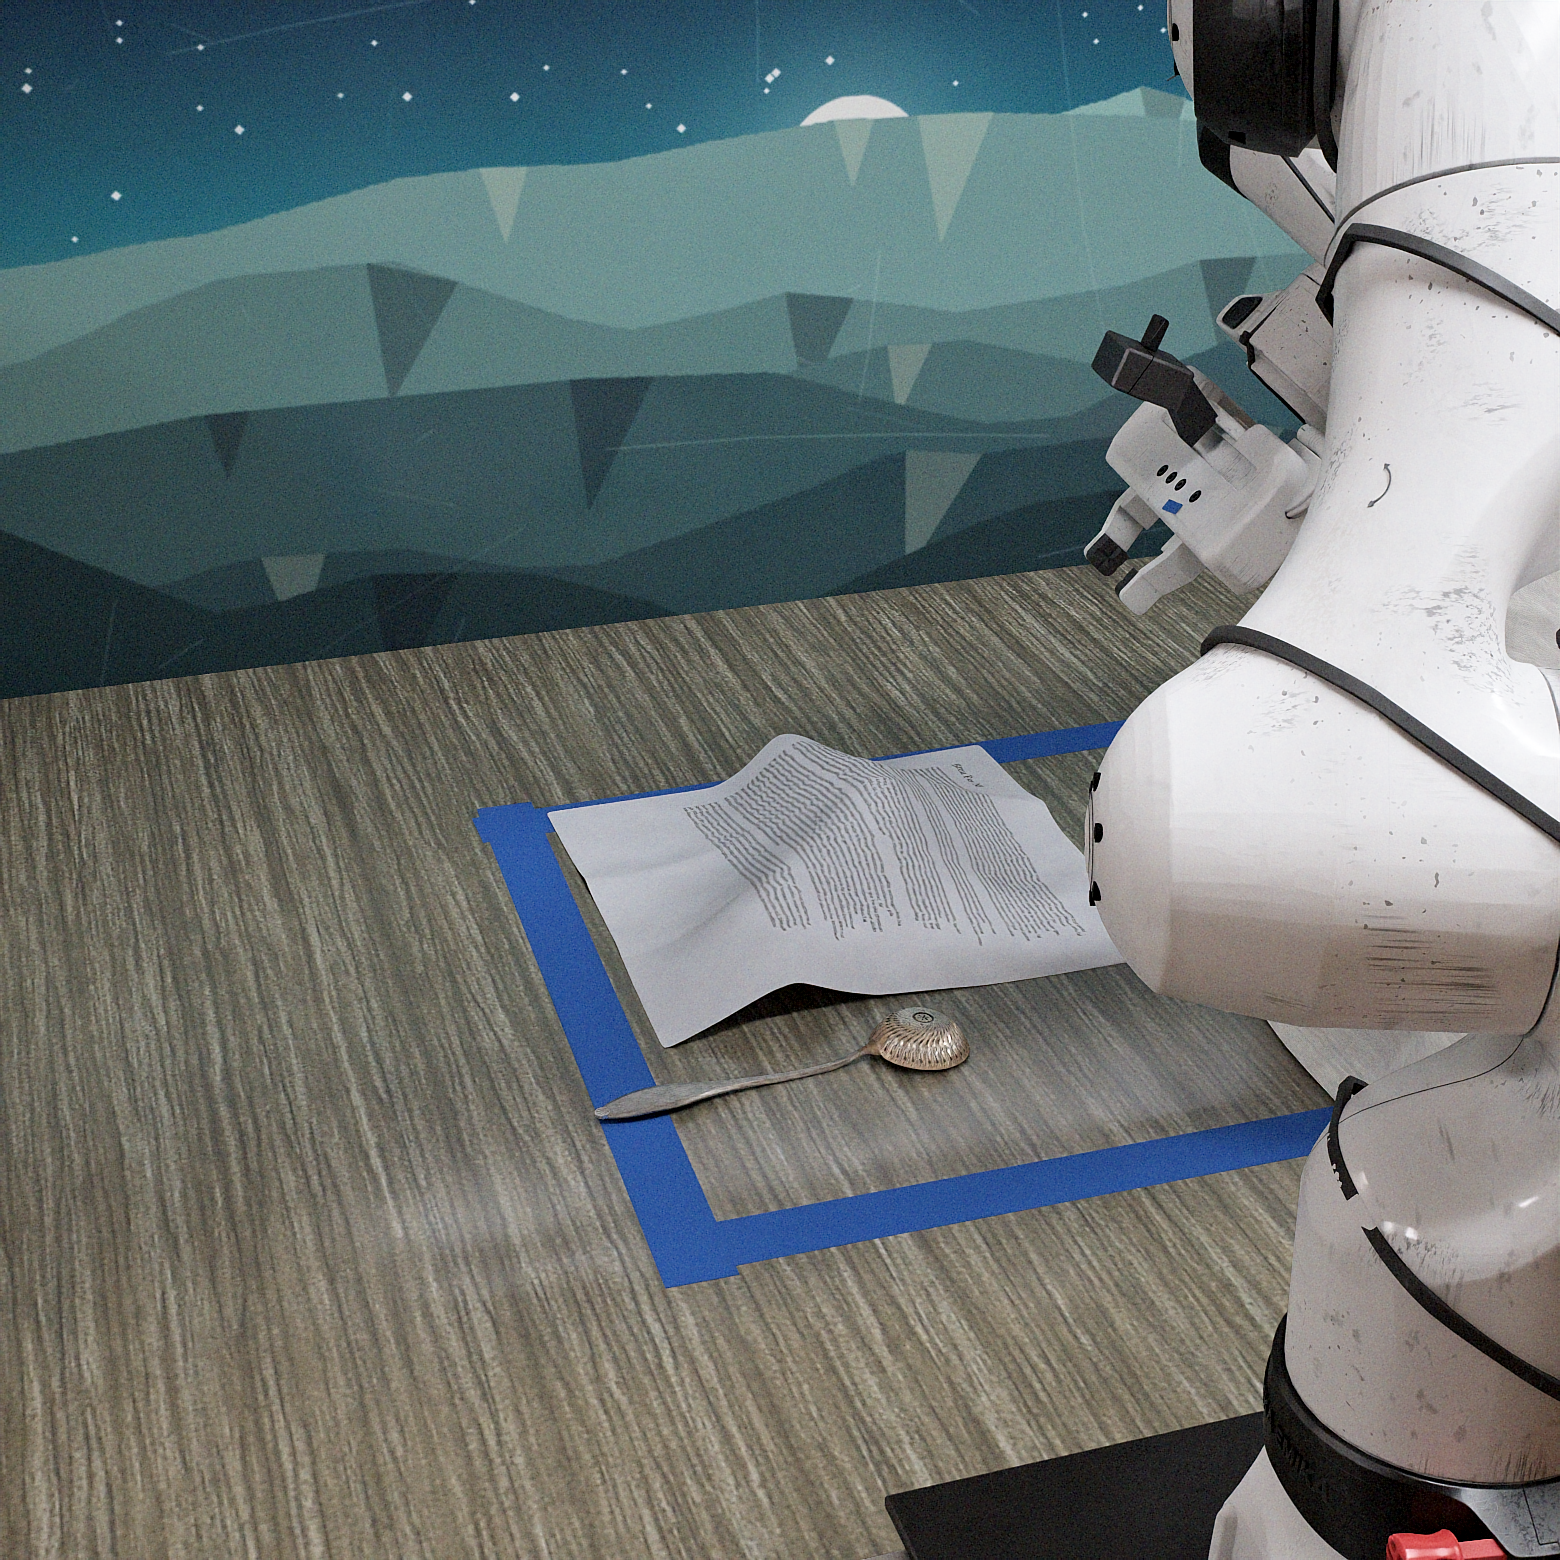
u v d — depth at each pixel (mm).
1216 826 689
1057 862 1527
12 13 1591
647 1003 1383
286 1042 1353
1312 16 821
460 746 1697
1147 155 1866
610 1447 1056
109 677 1794
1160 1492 962
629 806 1609
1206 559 1283
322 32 1652
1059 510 1971
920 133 1805
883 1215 1204
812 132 1781
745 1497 1028
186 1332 1129
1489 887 678
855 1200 1215
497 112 1708
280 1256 1180
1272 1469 828
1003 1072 1319
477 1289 1155
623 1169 1241
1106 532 1407
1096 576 1975
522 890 1508
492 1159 1251
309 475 1776
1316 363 1309
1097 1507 955
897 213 1826
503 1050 1344
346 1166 1247
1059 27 1803
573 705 1757
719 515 1884
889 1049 1320
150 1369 1106
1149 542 2008
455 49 1682
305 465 1772
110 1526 1017
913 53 1779
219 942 1454
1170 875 693
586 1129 1274
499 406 1797
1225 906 691
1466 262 709
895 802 1492
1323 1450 786
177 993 1402
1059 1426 1066
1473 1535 760
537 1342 1120
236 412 1741
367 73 1672
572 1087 1310
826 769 1559
